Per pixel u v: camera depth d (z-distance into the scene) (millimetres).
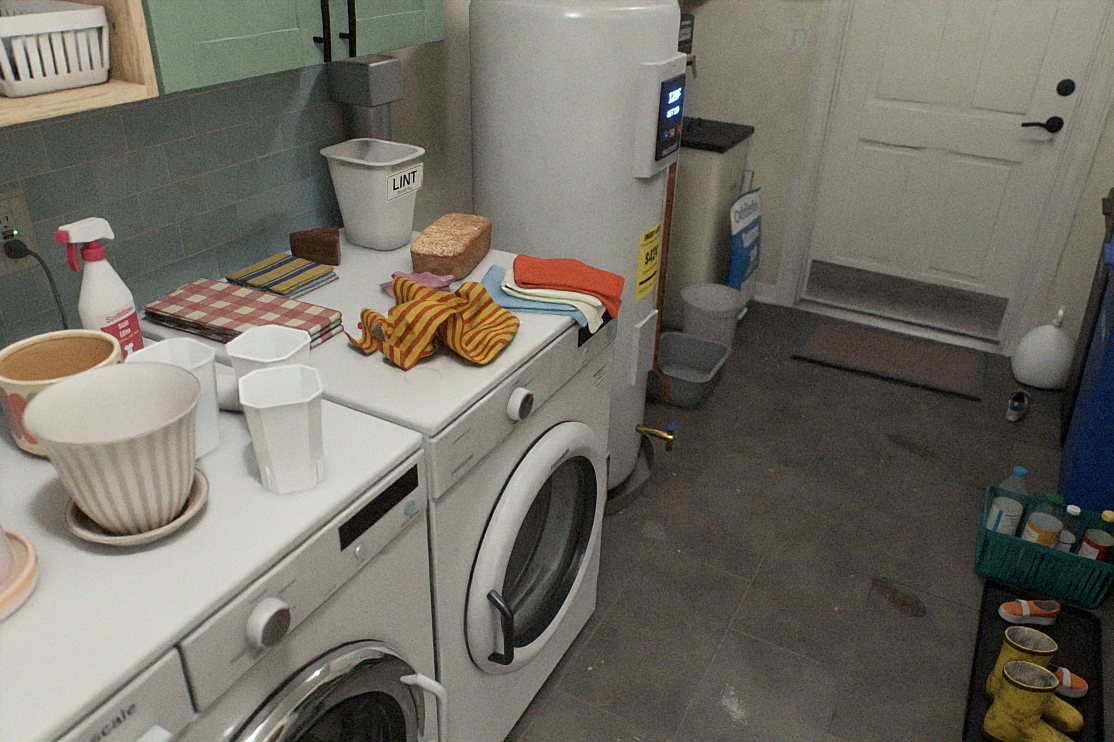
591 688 2098
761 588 2421
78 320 1595
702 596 2387
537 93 2084
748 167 3943
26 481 1153
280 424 1087
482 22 2107
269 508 1118
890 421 3228
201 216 1780
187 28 1267
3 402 1158
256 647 1062
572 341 1686
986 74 3430
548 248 2266
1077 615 2355
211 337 1522
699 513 2709
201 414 1188
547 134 2124
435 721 1587
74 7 1220
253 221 1908
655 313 2553
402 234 1932
